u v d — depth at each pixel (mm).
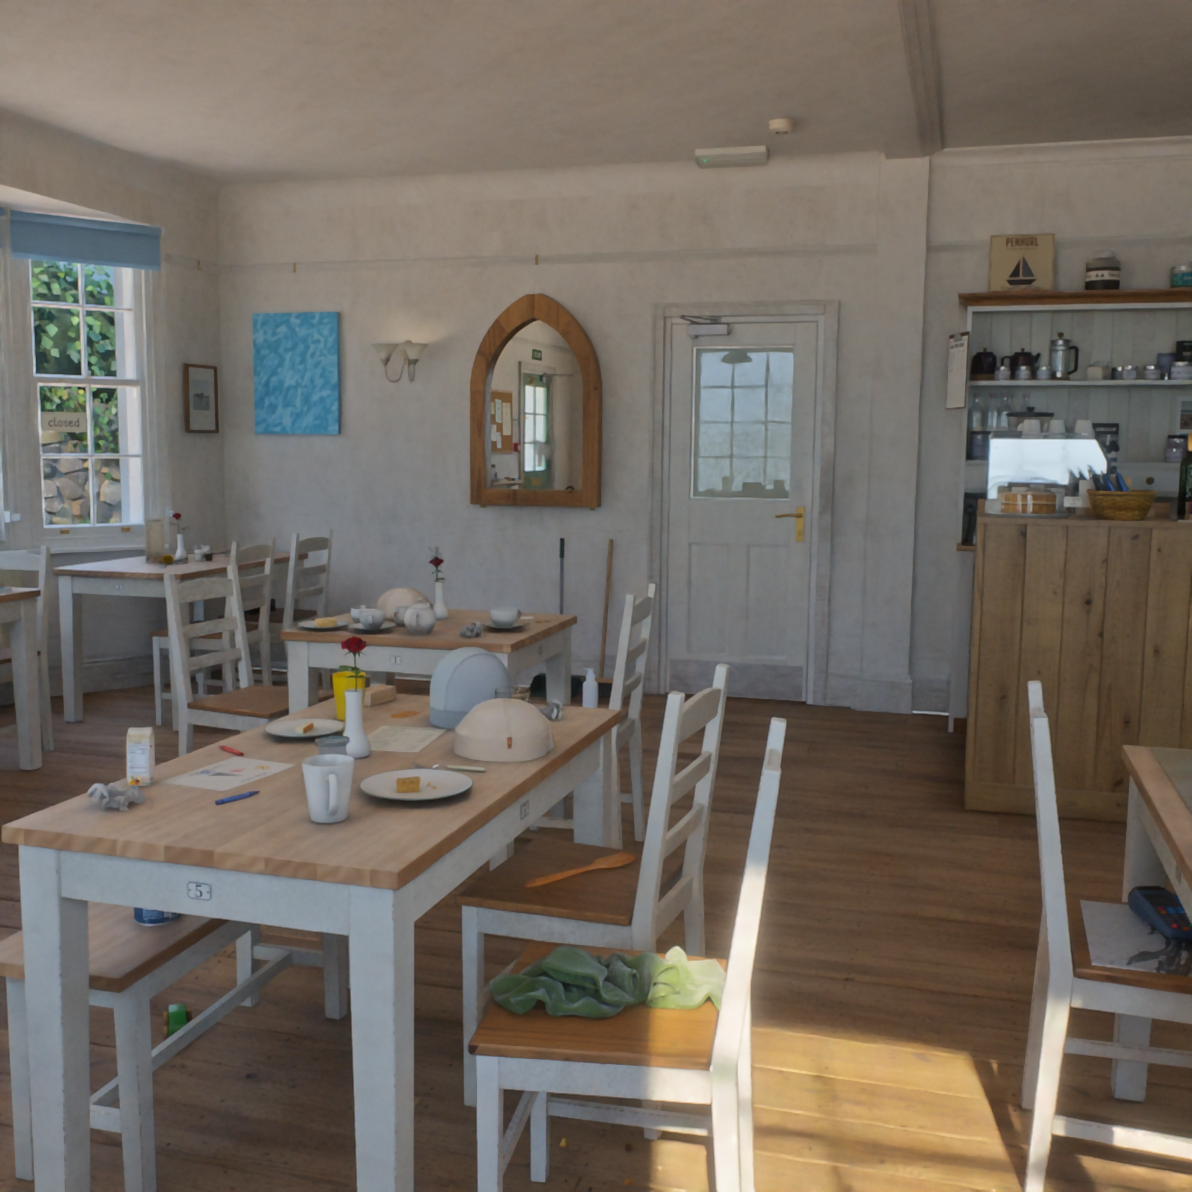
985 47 4632
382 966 1900
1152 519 4671
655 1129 2527
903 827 4628
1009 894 3946
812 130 5882
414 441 7269
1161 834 2305
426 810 2162
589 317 6900
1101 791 4720
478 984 2619
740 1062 2269
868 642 6613
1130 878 2634
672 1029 2013
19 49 4770
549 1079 1962
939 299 6388
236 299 7480
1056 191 6181
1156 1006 2235
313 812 2079
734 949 1898
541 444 7033
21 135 5874
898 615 6555
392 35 4562
